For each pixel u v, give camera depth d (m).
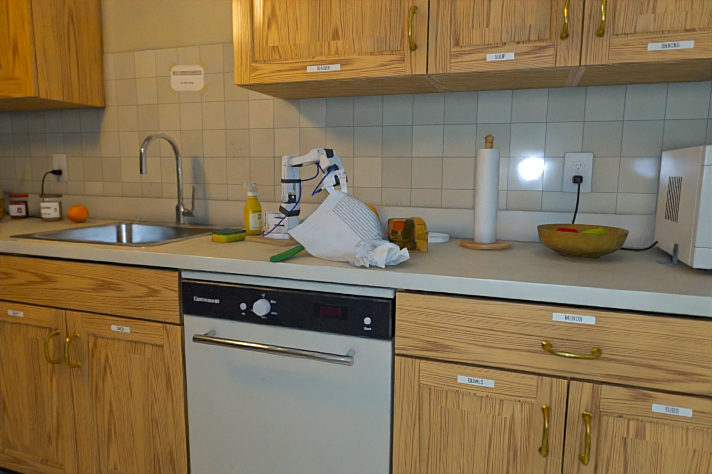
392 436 1.193
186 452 1.387
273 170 1.857
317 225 1.328
